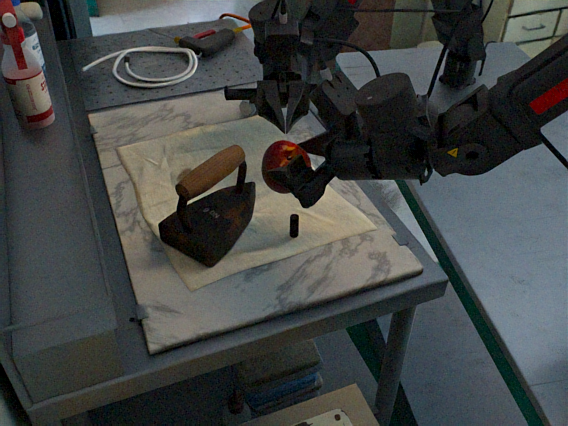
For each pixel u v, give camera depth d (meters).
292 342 0.732
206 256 0.755
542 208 0.877
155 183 0.910
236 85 1.187
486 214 0.864
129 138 1.009
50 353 0.592
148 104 1.100
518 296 0.739
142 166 0.944
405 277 0.777
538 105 0.562
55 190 0.783
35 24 1.209
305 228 0.835
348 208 0.871
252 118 1.066
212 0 4.006
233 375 1.017
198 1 3.987
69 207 0.756
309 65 2.666
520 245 0.813
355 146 0.669
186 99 1.117
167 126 1.041
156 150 0.981
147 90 1.160
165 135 1.017
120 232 0.822
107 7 3.873
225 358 0.699
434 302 1.505
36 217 0.740
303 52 0.950
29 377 0.601
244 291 0.741
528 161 0.972
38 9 1.211
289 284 0.752
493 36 2.704
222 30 1.341
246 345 0.700
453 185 0.917
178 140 1.005
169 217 0.795
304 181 0.680
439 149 0.605
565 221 0.855
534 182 0.927
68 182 0.797
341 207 0.873
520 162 0.970
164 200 0.878
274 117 0.868
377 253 0.799
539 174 0.944
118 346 0.687
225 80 1.199
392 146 0.616
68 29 2.176
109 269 0.783
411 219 2.253
